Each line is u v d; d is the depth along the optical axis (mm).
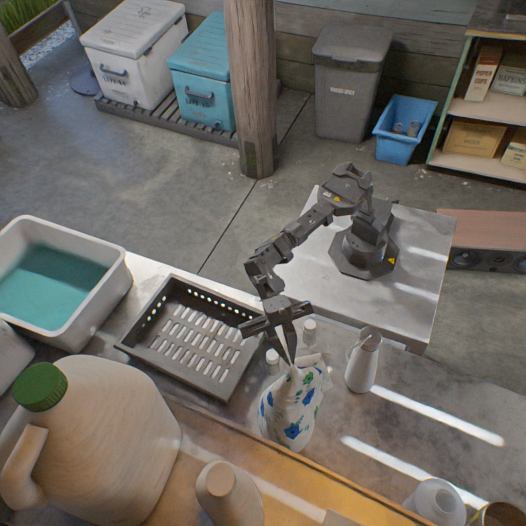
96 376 517
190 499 650
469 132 2696
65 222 2810
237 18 2196
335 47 2669
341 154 3058
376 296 1335
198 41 3001
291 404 965
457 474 1090
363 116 2917
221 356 1283
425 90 3094
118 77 3180
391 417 1167
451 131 2724
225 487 481
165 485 662
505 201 2721
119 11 3258
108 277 1292
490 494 1067
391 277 1373
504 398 1187
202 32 3063
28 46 3771
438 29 2802
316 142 3147
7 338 1200
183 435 699
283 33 3209
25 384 455
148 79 3145
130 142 3245
